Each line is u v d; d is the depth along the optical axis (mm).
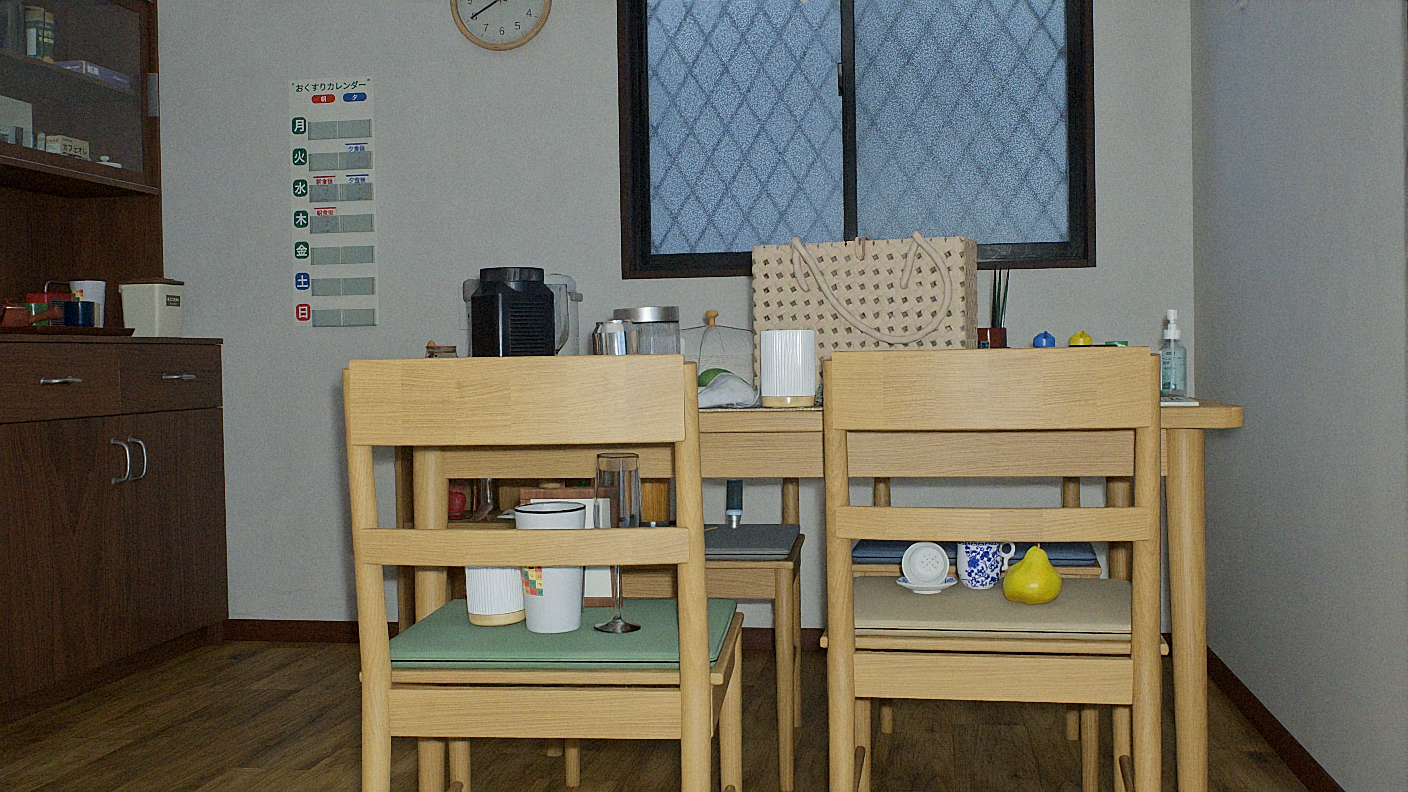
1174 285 3473
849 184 3678
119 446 3348
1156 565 1654
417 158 3783
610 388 1493
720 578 2481
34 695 3106
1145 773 1660
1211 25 3194
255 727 2966
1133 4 3468
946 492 3580
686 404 1505
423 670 1632
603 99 3695
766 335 1920
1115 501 2509
